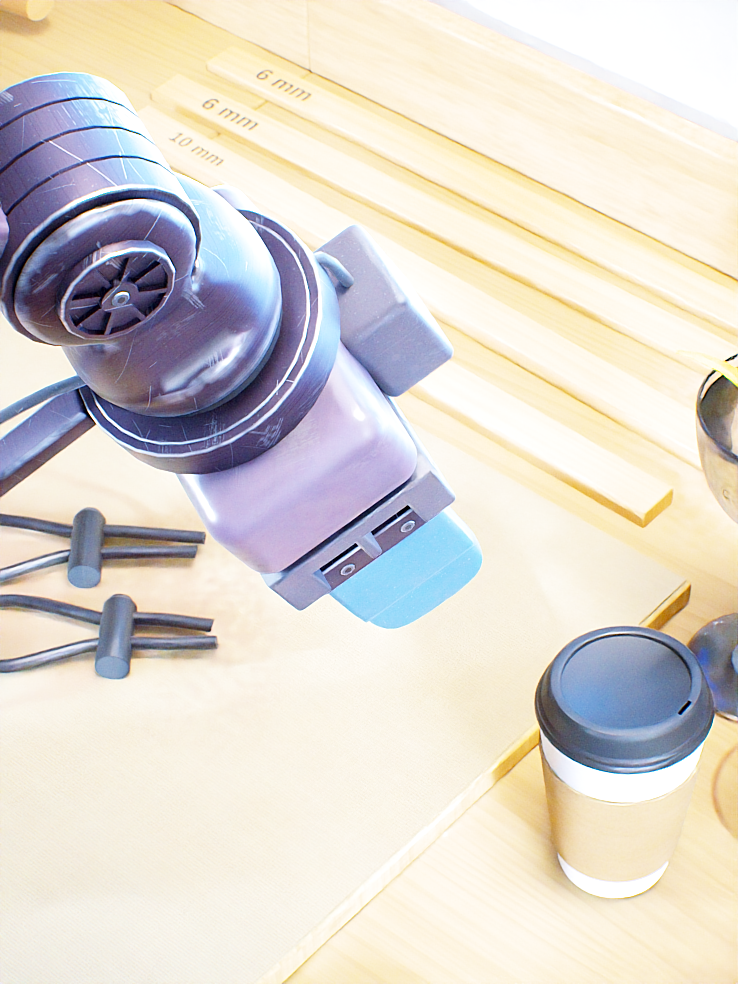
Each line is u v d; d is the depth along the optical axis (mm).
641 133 1235
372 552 662
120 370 597
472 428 1174
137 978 940
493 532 1107
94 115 565
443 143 1337
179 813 997
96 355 592
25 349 1204
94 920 960
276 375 619
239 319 603
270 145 1329
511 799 1015
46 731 1030
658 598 1075
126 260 556
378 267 648
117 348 589
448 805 999
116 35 1420
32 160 556
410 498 650
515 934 967
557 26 1275
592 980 950
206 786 1007
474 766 1011
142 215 554
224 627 1070
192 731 1028
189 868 978
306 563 651
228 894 968
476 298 1227
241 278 598
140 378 602
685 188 1235
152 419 629
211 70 1389
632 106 1238
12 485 658
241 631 1068
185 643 1049
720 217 1230
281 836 988
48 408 649
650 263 1250
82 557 1081
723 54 1206
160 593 1085
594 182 1279
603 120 1249
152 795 1004
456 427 1176
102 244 553
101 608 1080
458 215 1282
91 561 1080
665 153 1231
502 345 1206
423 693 1040
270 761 1016
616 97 1244
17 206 553
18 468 653
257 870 976
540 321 1229
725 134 1236
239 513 624
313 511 633
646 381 1195
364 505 642
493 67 1282
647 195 1257
